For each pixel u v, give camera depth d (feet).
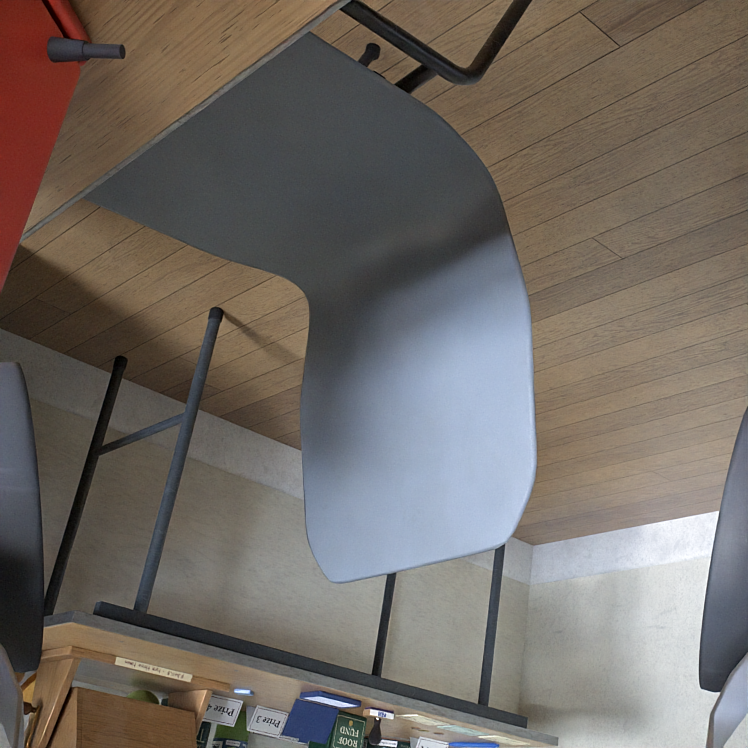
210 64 1.732
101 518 8.531
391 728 8.478
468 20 4.960
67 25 1.618
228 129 3.441
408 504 3.625
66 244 7.097
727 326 7.177
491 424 3.377
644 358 7.691
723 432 8.667
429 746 8.759
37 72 1.545
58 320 8.091
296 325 7.779
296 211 3.833
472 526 3.369
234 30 1.658
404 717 7.873
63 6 1.603
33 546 0.423
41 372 8.447
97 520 8.504
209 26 1.656
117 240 6.987
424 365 3.684
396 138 3.402
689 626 10.021
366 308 3.992
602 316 7.226
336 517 3.897
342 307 4.099
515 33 5.003
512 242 3.448
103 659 6.827
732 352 7.484
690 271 6.632
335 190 3.698
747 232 6.211
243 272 7.188
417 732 8.528
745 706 0.395
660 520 10.643
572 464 9.586
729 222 6.142
